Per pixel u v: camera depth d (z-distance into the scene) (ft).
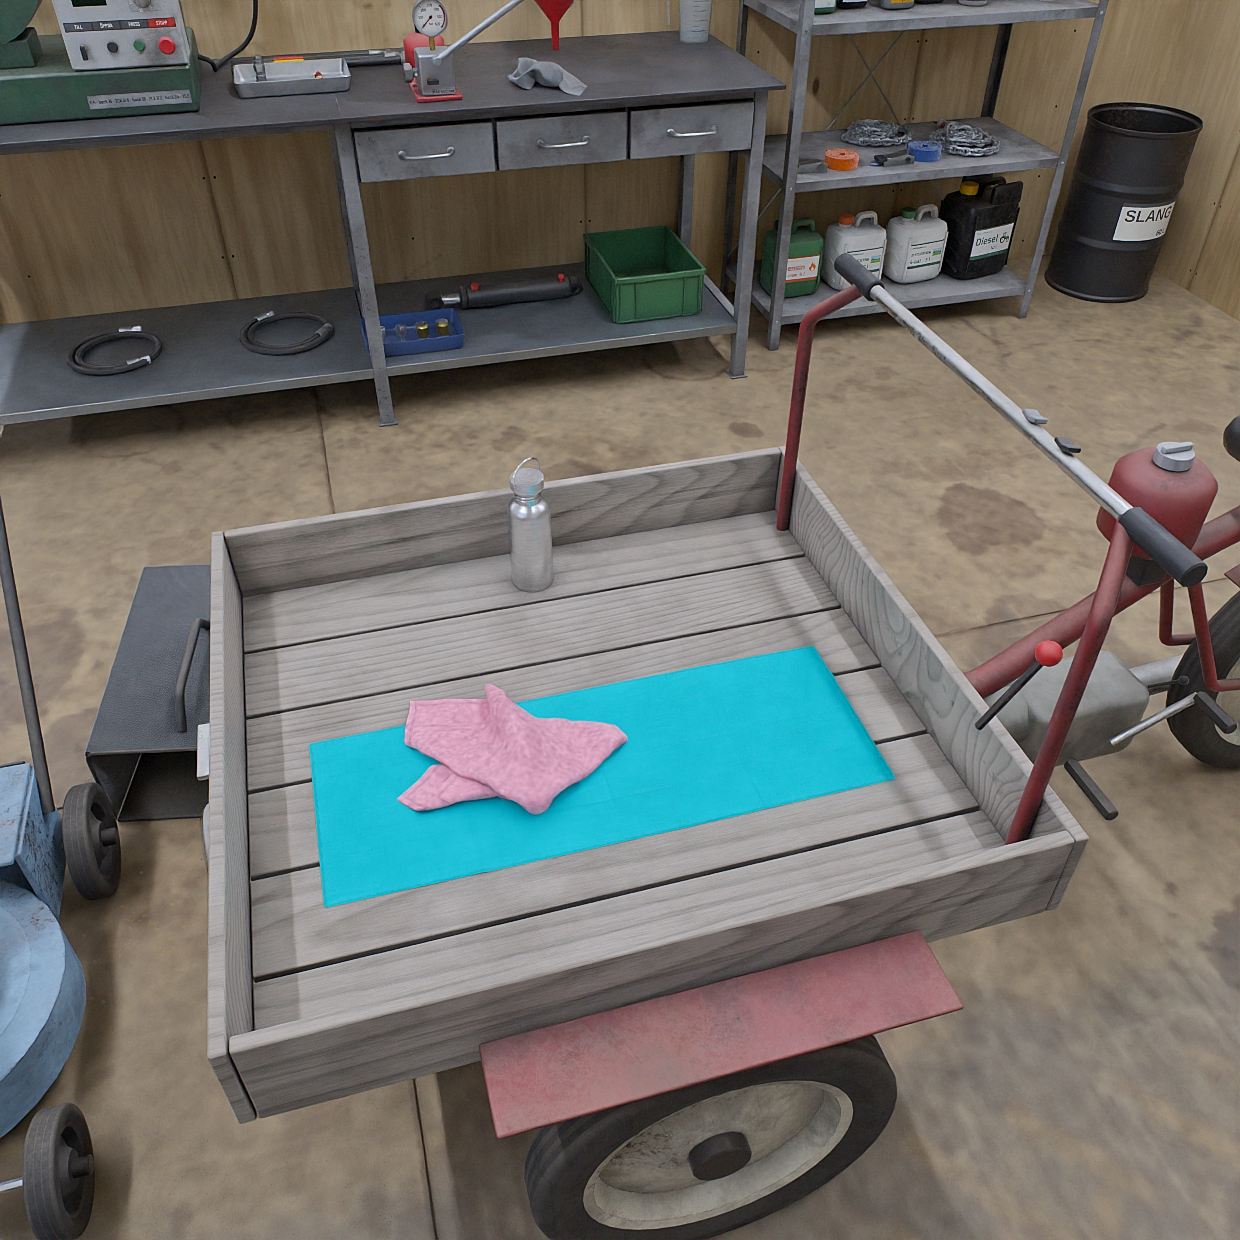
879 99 12.373
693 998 4.103
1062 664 6.430
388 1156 5.383
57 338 10.938
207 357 10.631
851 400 11.289
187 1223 5.142
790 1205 5.213
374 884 4.656
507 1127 3.727
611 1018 4.039
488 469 10.241
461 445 10.572
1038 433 4.331
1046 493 9.961
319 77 9.560
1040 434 4.322
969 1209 5.202
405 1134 5.466
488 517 6.287
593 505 6.442
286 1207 5.198
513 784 4.901
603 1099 3.803
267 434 10.719
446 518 6.211
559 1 10.194
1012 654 5.996
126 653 7.077
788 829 4.897
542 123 9.418
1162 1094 5.638
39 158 10.435
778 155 11.669
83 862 6.121
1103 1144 5.440
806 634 5.929
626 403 11.223
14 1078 5.239
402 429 10.802
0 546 6.205
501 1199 5.229
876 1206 5.211
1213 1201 5.235
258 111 8.977
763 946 4.160
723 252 12.995
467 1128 5.490
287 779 5.114
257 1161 5.362
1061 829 4.410
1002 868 4.293
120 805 7.029
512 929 4.491
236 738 5.072
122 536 9.393
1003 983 6.126
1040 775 4.380
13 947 5.677
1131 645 8.346
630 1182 4.733
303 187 11.258
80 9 8.289
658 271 12.255
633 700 5.526
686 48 10.696
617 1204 4.736
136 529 9.474
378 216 11.651
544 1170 4.226
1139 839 6.911
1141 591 5.849
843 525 5.985
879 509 9.752
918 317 12.837
